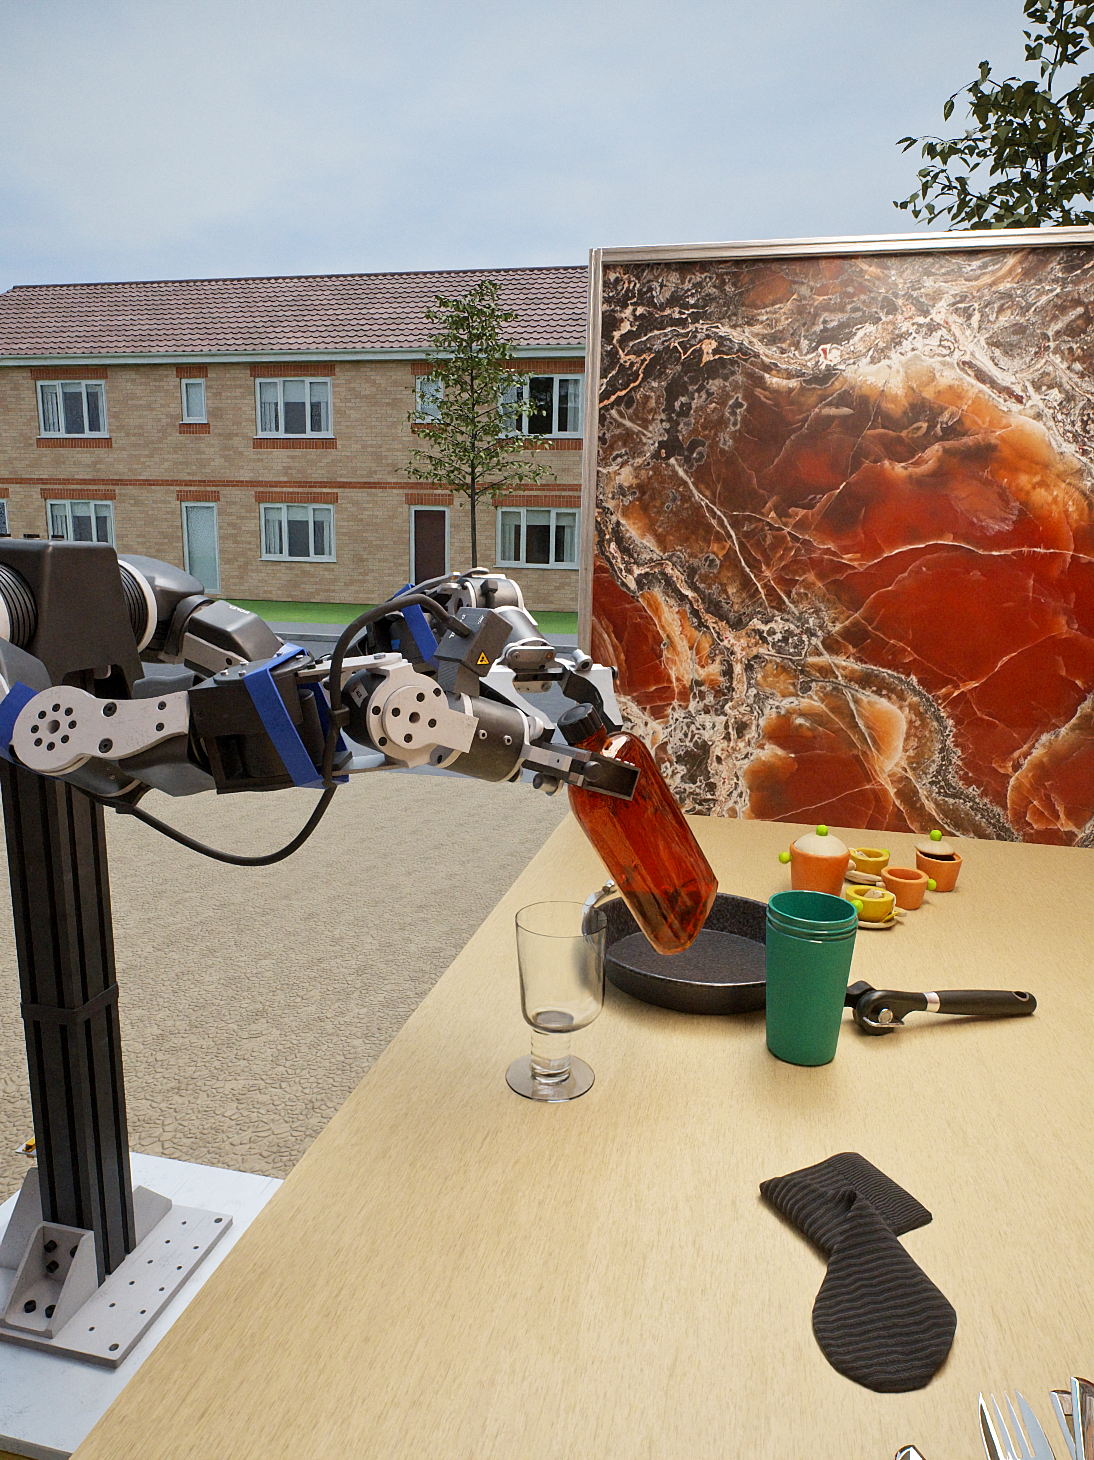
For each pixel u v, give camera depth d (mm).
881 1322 514
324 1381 478
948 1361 500
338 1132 681
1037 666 1376
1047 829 1416
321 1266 555
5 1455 810
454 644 630
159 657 981
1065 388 1300
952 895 1195
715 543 1444
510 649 786
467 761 625
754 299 1366
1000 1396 480
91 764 609
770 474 1407
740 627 1459
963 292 1305
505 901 1136
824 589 1421
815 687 1451
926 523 1372
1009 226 3301
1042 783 1405
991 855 1362
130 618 904
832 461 1384
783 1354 502
